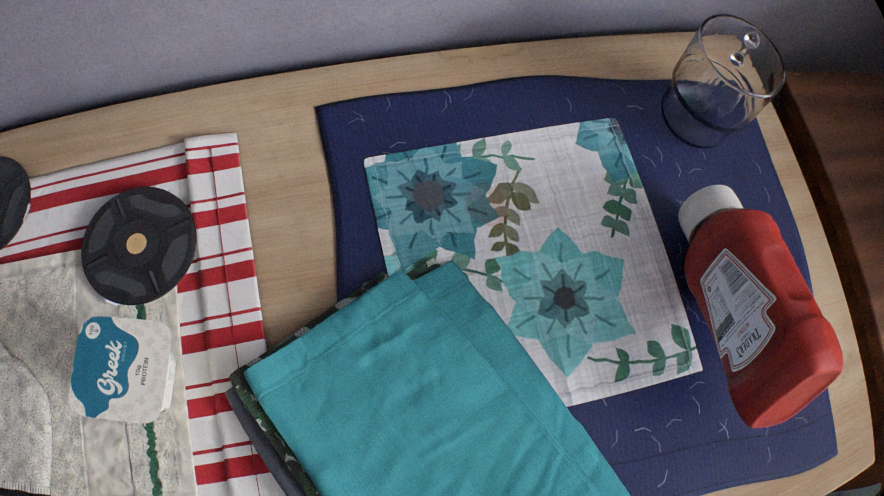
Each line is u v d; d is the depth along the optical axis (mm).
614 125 474
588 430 395
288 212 442
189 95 474
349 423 380
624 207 450
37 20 377
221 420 388
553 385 403
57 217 435
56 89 455
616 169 460
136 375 343
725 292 372
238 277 421
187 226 424
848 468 383
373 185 449
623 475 384
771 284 335
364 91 479
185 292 419
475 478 371
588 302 424
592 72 493
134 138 460
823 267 441
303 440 368
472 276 428
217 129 464
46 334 400
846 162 524
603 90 486
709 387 406
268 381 381
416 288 413
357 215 441
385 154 459
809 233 451
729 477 383
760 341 335
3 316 403
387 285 413
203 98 473
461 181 452
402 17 470
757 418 333
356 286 424
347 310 405
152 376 344
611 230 443
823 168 523
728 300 369
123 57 443
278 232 437
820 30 555
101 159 453
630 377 406
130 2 390
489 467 373
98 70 449
